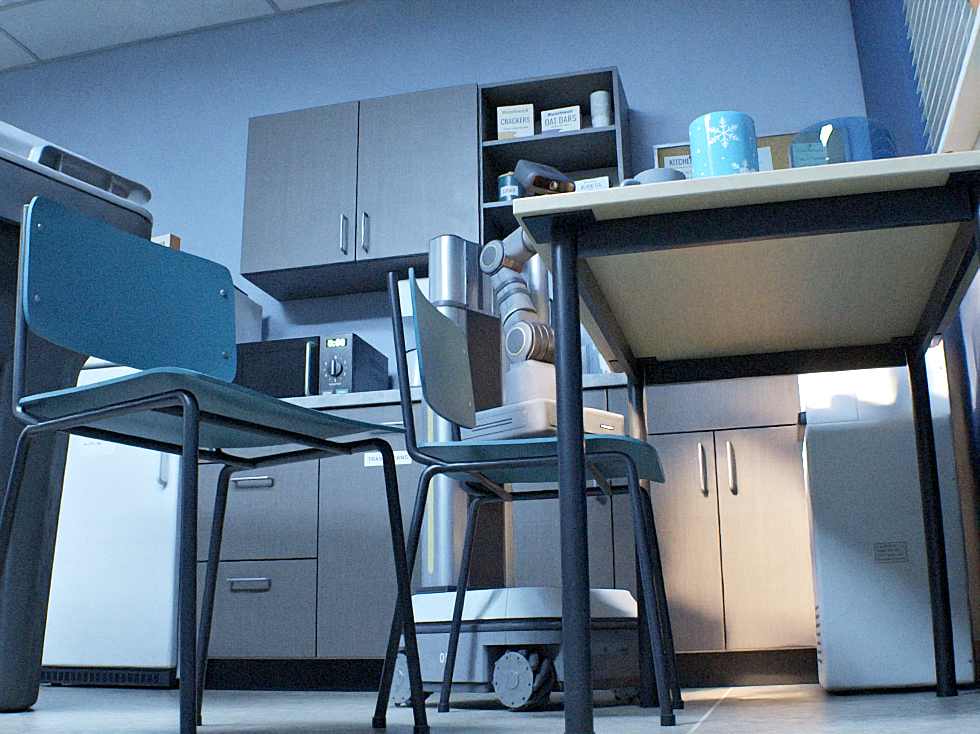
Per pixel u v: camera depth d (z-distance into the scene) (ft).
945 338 8.505
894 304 6.246
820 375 7.743
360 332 13.279
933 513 6.683
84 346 5.211
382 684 5.588
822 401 7.694
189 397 4.181
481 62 13.790
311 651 10.371
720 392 9.983
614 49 13.353
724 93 12.833
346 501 10.660
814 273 5.706
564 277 4.899
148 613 10.869
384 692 5.573
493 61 13.749
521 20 13.797
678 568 9.688
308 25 14.641
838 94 12.463
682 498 9.834
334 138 12.760
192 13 14.701
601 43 13.420
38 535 6.676
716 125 4.911
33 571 6.608
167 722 5.858
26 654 6.505
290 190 12.737
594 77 12.277
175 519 11.070
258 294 13.781
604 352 7.180
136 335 5.545
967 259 5.039
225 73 14.801
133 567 11.040
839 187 4.619
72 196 7.001
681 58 13.091
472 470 5.851
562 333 4.836
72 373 7.327
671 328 6.665
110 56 15.440
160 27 15.009
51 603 11.188
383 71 14.136
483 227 12.056
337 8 14.588
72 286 5.224
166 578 10.912
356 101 12.811
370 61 14.228
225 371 5.940
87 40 15.244
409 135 12.507
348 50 14.364
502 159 12.662
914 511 7.340
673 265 5.565
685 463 9.906
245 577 10.736
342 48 14.397
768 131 12.574
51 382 6.873
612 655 7.185
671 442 9.987
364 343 12.043
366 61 14.245
